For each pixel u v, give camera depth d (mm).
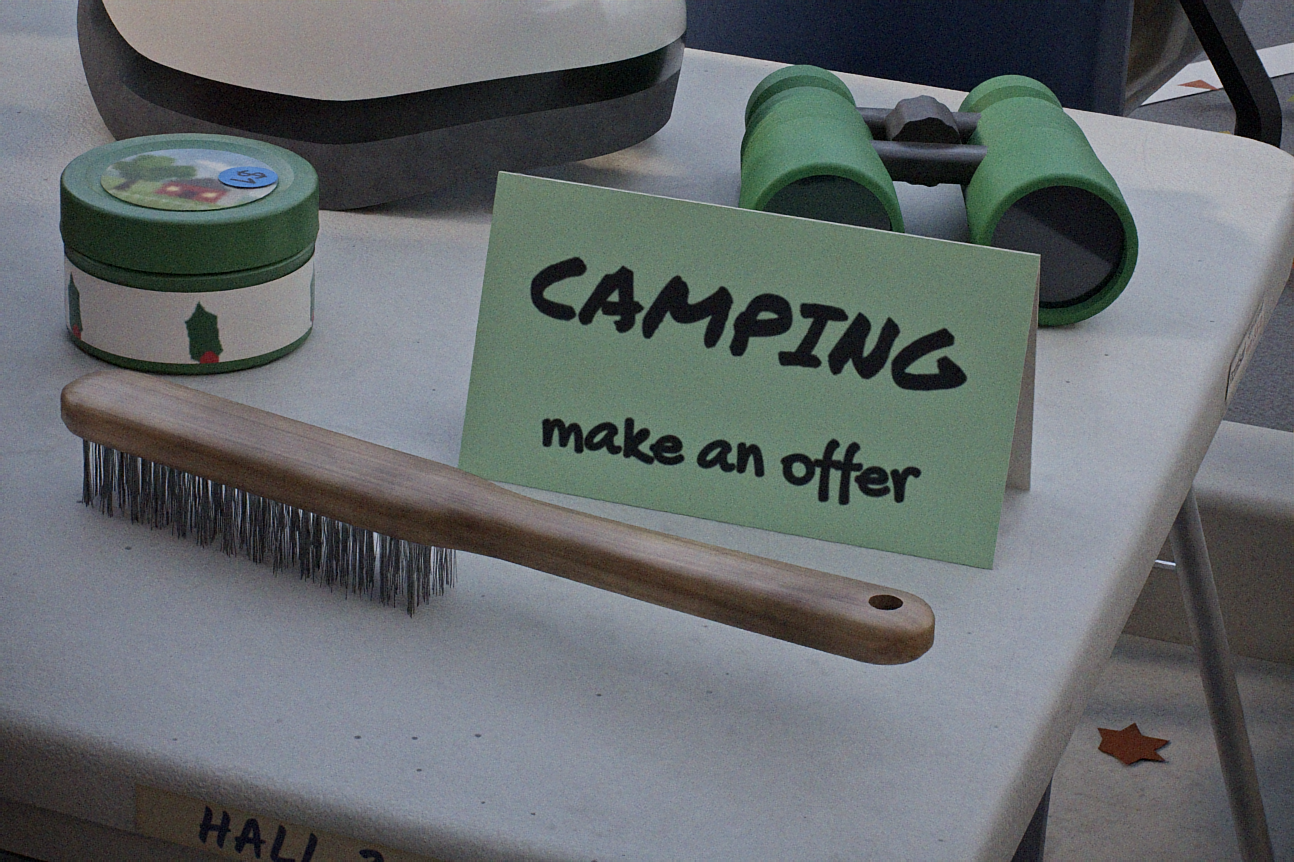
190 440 865
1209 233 1158
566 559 819
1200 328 1071
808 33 1389
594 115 1128
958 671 837
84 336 994
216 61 1131
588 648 838
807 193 1052
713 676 828
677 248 915
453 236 1112
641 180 1176
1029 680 835
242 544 879
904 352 899
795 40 1394
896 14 1374
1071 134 1107
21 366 986
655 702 813
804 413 907
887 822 764
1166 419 999
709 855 746
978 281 894
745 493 911
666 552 810
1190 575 2024
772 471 909
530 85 1110
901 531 900
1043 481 951
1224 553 2386
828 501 905
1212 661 2039
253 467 855
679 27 1151
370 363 1005
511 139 1118
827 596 789
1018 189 1046
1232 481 2395
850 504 904
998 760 795
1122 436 985
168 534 885
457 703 807
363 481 844
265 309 990
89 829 789
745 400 911
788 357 908
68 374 983
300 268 1000
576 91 1118
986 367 893
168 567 866
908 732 806
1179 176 1214
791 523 908
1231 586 2393
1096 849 2134
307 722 793
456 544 833
